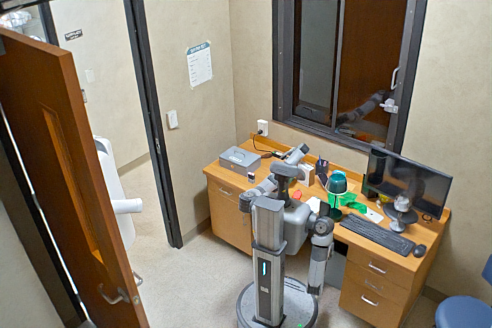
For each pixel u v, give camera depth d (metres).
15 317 1.701
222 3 2.782
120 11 3.574
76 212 1.665
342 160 2.826
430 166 2.398
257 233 2.060
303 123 2.980
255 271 2.210
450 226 2.487
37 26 5.043
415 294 2.568
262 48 2.827
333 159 2.875
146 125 2.752
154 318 2.804
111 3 3.473
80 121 1.234
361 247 2.296
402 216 2.463
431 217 2.456
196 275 3.129
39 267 2.349
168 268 3.194
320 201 2.388
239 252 3.321
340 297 2.674
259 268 2.175
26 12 4.818
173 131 2.860
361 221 2.437
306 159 3.016
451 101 2.134
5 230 1.539
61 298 2.559
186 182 3.158
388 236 2.317
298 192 2.673
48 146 1.547
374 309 2.508
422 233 2.351
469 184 2.278
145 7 2.315
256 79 3.000
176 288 3.027
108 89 3.780
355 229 2.382
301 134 2.963
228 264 3.216
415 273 2.161
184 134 2.957
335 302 2.875
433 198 2.229
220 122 3.226
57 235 2.193
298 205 2.137
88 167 1.321
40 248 2.313
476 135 2.123
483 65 1.935
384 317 2.481
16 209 2.111
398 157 2.284
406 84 2.251
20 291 1.683
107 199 1.425
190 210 3.316
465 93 2.062
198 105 2.964
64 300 2.585
